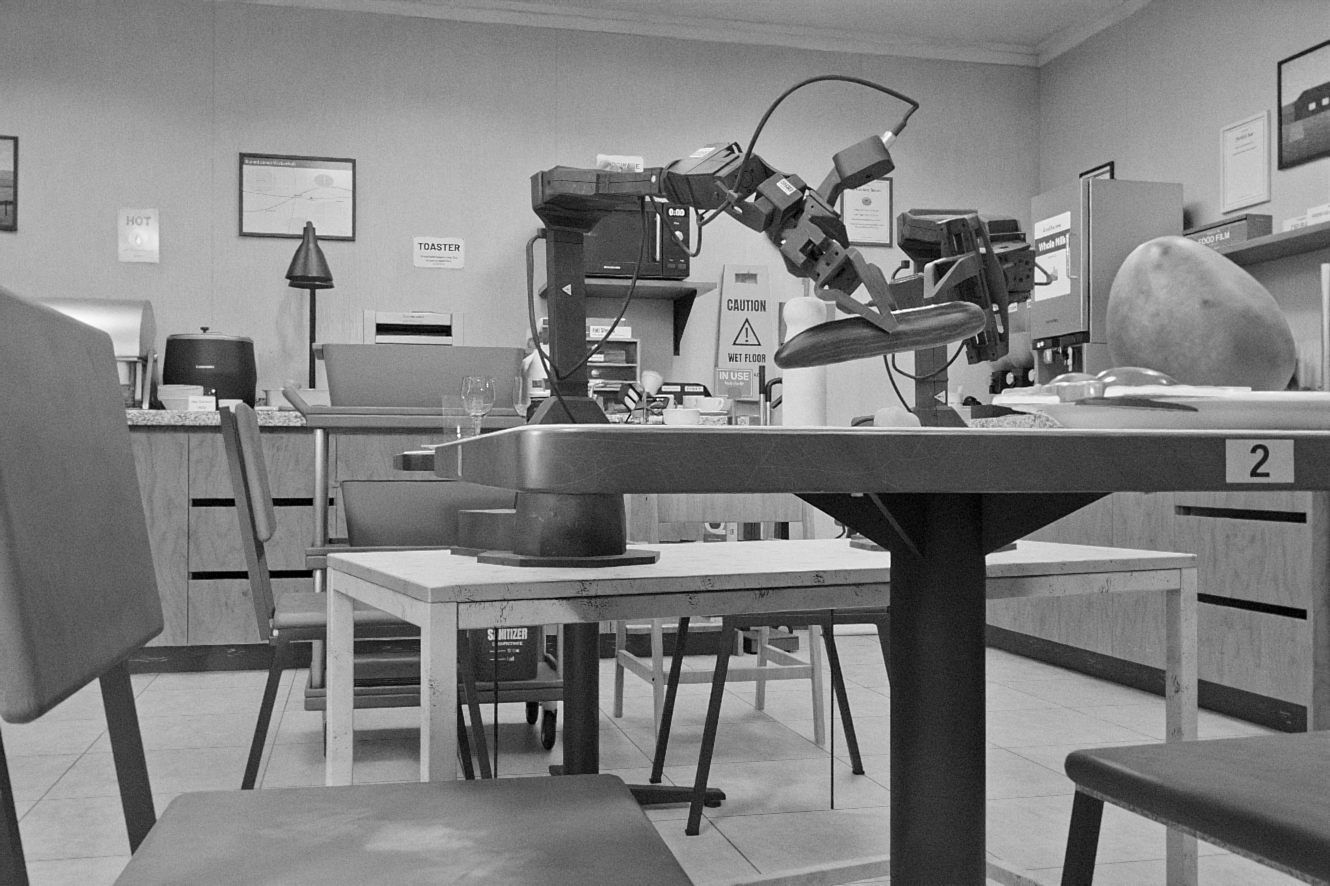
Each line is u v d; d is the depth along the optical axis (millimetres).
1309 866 952
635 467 586
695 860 2363
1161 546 3935
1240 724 3609
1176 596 1613
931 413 1714
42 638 732
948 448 622
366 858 895
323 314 5181
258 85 5133
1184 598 1607
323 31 5193
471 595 1202
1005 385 5681
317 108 5184
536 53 5393
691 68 5549
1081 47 5591
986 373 5855
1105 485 641
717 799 2721
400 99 5261
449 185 5303
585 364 1507
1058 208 4787
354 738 3403
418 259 5268
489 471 732
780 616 2557
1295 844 966
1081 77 5590
